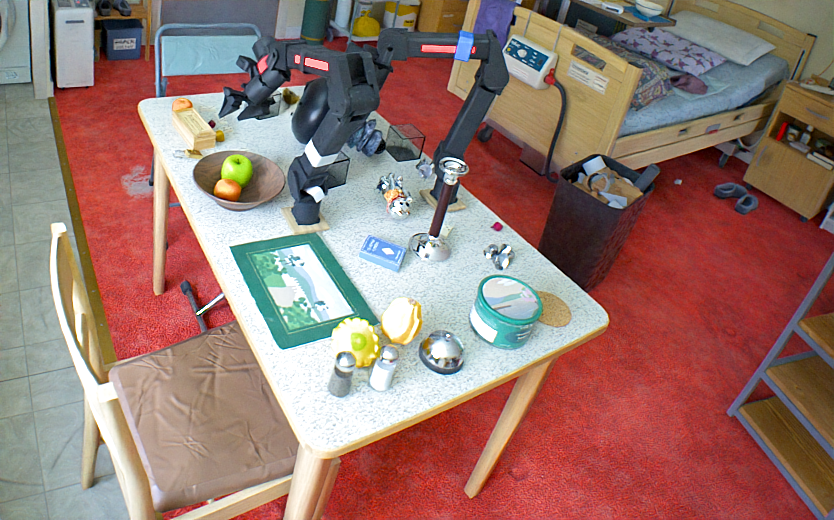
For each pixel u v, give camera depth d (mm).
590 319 1139
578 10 4662
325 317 1069
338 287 1147
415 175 1586
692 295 2327
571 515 1414
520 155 3340
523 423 1692
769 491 1466
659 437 1659
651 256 2566
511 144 3454
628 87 2277
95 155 2763
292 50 1251
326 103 1539
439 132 3478
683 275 2453
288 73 1368
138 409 1111
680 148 2783
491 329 1043
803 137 3133
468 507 1427
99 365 1191
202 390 1177
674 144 2731
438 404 920
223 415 1129
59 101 3193
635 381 1873
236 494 1014
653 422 1713
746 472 1532
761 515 1393
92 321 1131
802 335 1530
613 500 1456
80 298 1093
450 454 1576
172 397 1150
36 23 3008
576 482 1509
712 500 1448
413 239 1309
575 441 1639
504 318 1018
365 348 967
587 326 1120
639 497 1464
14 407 1521
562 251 2205
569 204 2149
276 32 4571
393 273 1212
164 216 1877
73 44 3203
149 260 2170
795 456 1514
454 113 3754
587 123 2476
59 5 3159
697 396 1818
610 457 1589
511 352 1041
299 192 1268
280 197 1412
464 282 1210
